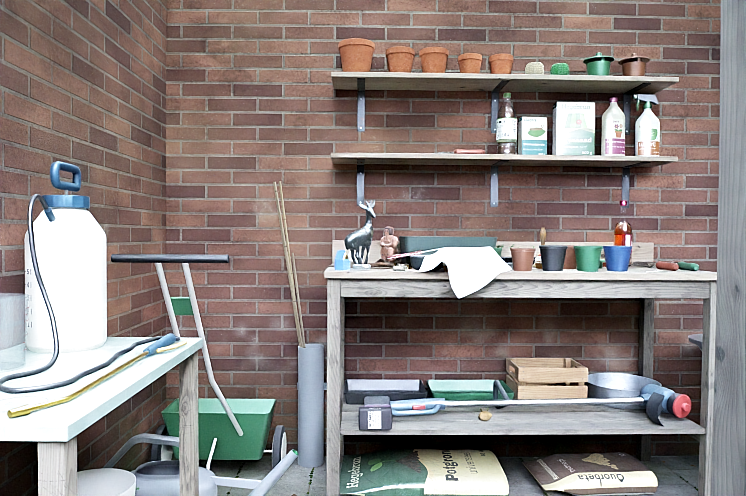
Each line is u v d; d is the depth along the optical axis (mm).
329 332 2013
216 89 2521
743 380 751
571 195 2558
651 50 2549
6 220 1385
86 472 1433
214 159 2528
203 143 2526
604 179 2559
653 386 2223
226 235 2537
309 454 2444
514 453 2576
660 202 2565
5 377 1058
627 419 2154
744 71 752
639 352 2554
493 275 1987
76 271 1331
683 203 2567
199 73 2519
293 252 2543
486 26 2535
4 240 1377
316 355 2443
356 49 2352
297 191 2537
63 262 1316
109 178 1957
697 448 2594
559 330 2571
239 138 2528
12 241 1410
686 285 2035
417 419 2146
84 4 1763
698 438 2115
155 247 2404
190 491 1505
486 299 2562
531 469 2332
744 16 752
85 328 1348
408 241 2223
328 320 2012
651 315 2516
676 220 2568
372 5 2524
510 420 2140
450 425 2080
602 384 2566
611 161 2375
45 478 838
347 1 2522
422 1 2528
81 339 1341
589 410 2266
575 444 2580
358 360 2559
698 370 2586
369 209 2097
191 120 2523
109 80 1948
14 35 1407
